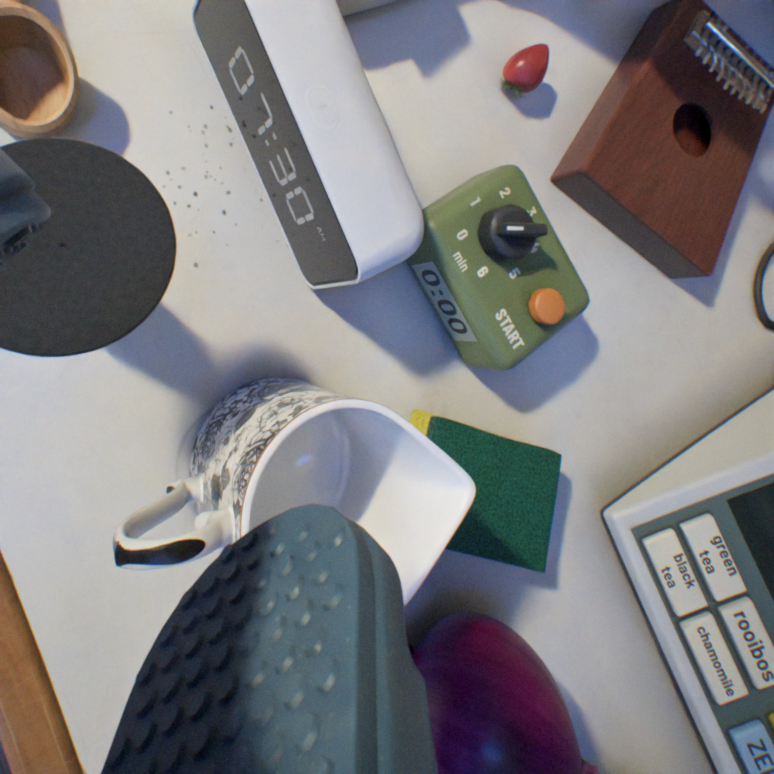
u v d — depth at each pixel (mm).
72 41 285
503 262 312
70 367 270
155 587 274
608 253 392
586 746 345
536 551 320
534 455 326
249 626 80
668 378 398
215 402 291
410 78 351
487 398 347
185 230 294
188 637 87
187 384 287
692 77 395
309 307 313
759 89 406
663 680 369
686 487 335
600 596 360
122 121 289
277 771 62
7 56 269
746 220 439
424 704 70
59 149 191
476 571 333
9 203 62
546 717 259
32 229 68
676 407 397
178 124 298
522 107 379
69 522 264
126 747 78
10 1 255
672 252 381
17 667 254
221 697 73
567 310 324
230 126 308
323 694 65
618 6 416
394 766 60
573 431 366
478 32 372
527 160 376
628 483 377
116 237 194
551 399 363
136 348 280
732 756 338
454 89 361
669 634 335
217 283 297
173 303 288
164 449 280
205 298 294
